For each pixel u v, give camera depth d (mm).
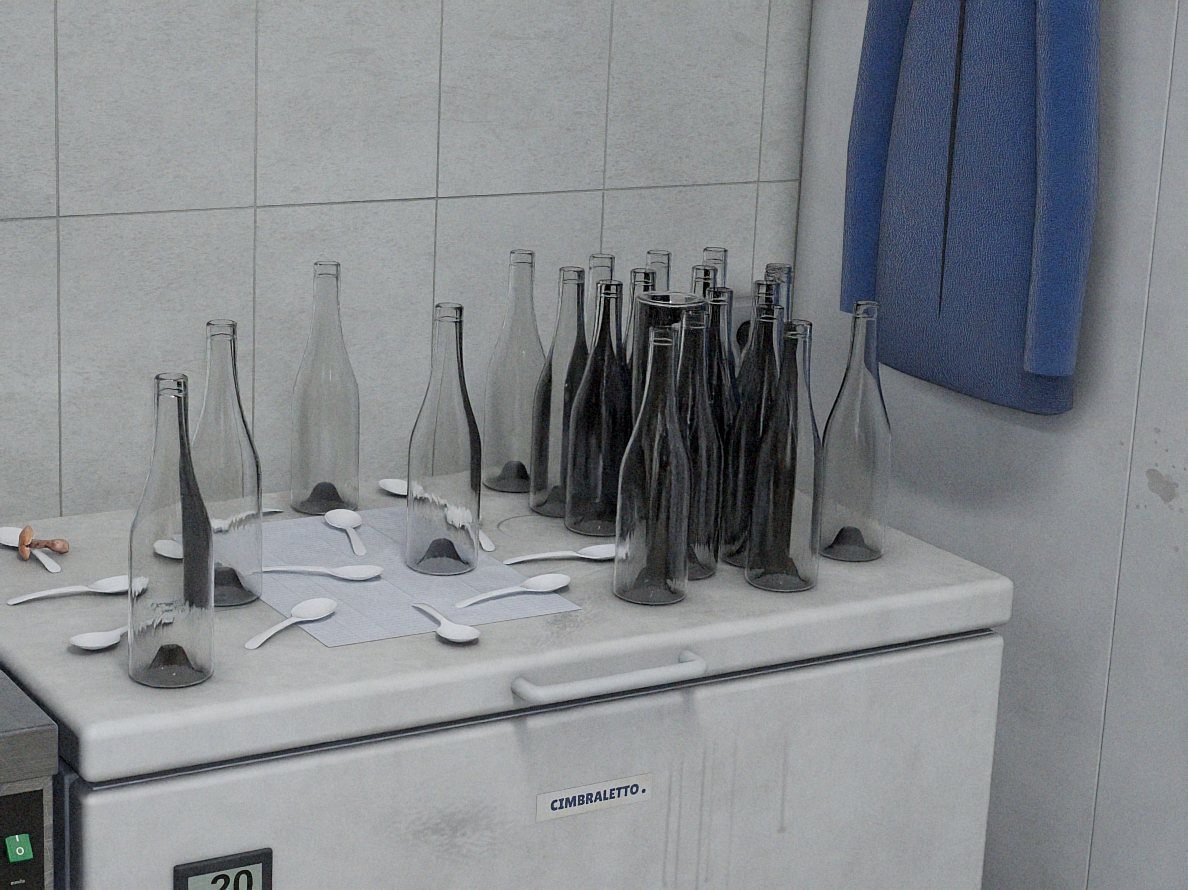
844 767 2724
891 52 3066
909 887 2821
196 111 2931
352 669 2402
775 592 2697
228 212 2983
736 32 3306
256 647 2447
